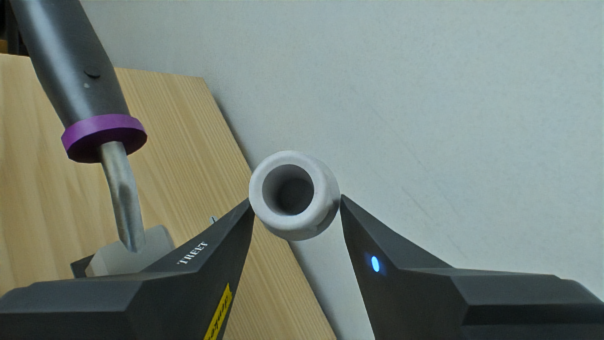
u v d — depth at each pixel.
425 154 0.196
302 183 0.131
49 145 0.175
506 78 0.161
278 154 0.089
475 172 0.178
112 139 0.124
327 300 0.277
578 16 0.139
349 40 0.219
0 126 0.162
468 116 0.176
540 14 0.148
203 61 0.347
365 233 0.090
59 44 0.123
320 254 0.274
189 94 0.288
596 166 0.143
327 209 0.105
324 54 0.235
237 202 0.255
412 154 0.202
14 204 0.148
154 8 0.402
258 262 0.236
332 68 0.232
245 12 0.287
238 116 0.320
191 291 0.065
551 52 0.147
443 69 0.181
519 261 0.171
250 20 0.284
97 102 0.121
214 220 0.228
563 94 0.147
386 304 0.077
